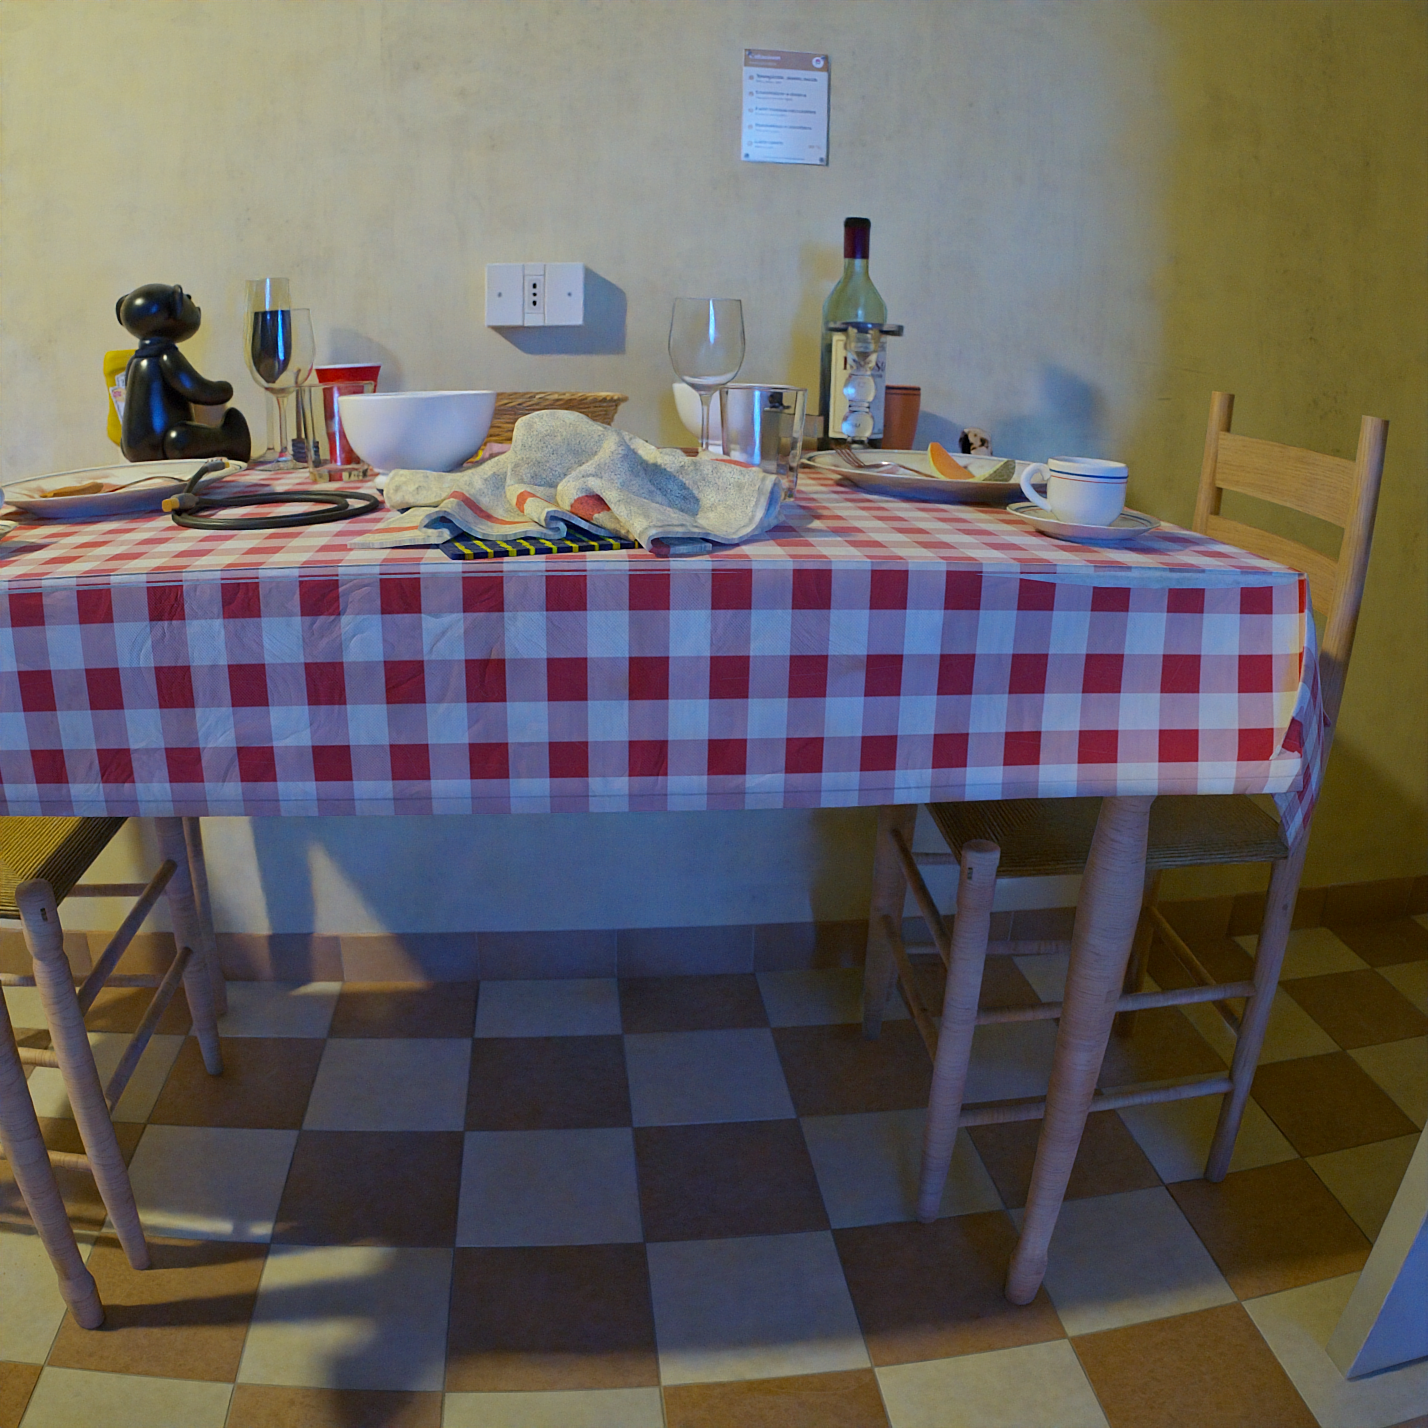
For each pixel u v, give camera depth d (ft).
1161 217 4.506
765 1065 4.767
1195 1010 5.110
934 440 4.750
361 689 2.286
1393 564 5.177
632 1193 3.983
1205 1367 3.078
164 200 4.060
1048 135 4.348
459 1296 3.448
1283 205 4.524
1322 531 5.075
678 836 5.228
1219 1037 4.883
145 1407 2.835
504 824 5.118
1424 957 5.461
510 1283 3.521
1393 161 4.483
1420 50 4.301
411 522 2.550
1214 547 2.708
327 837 5.048
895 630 2.368
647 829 5.200
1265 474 3.789
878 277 4.497
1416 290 4.709
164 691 2.239
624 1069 4.723
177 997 5.044
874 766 2.457
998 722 2.467
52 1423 2.712
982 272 4.528
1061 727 2.478
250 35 3.874
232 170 4.059
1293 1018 4.995
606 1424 2.975
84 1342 3.034
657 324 4.475
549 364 4.483
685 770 2.412
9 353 4.171
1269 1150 4.091
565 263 4.260
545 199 4.258
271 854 5.046
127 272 4.138
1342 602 3.200
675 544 2.350
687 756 2.403
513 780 2.384
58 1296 3.201
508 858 5.175
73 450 4.349
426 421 2.988
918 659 2.397
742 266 4.430
